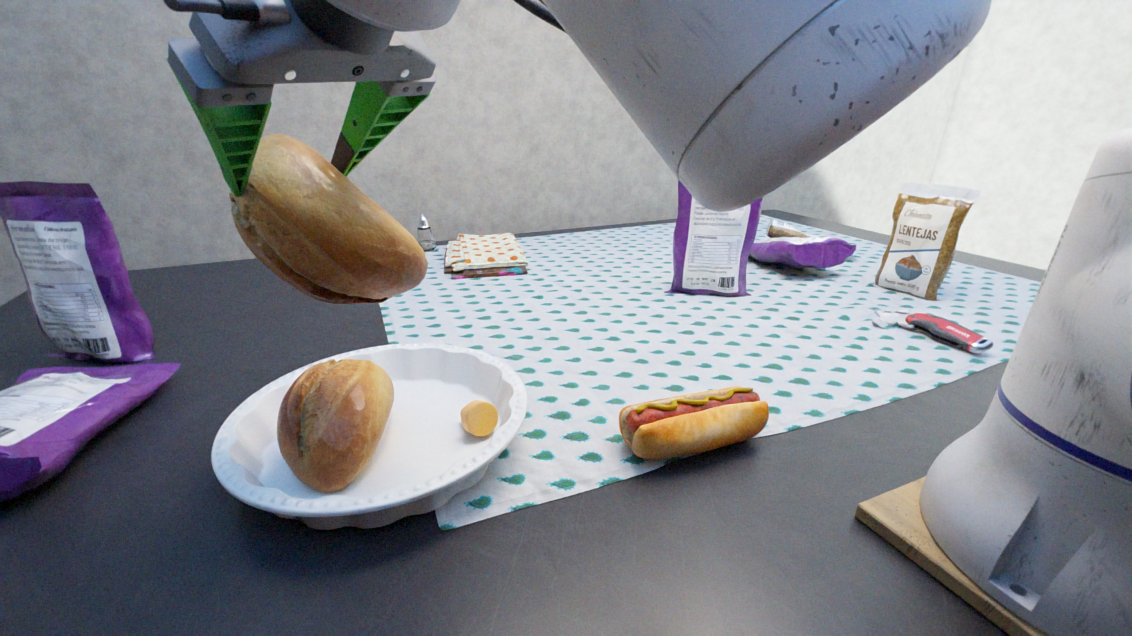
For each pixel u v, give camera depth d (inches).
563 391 23.29
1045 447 12.03
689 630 12.64
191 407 22.09
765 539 15.32
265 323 30.76
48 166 38.23
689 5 5.25
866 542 15.22
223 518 16.10
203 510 16.42
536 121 51.42
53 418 18.12
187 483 17.60
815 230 54.31
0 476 15.68
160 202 41.75
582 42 6.68
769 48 5.09
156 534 15.49
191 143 41.10
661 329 29.86
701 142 6.06
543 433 20.27
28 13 34.90
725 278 34.29
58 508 16.50
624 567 14.38
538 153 52.75
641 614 13.05
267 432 19.10
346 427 16.37
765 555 14.77
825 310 32.60
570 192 55.82
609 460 18.72
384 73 11.40
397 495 14.51
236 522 15.94
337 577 14.07
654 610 13.15
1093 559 11.27
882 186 75.20
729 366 25.56
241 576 14.10
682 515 16.23
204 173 42.18
